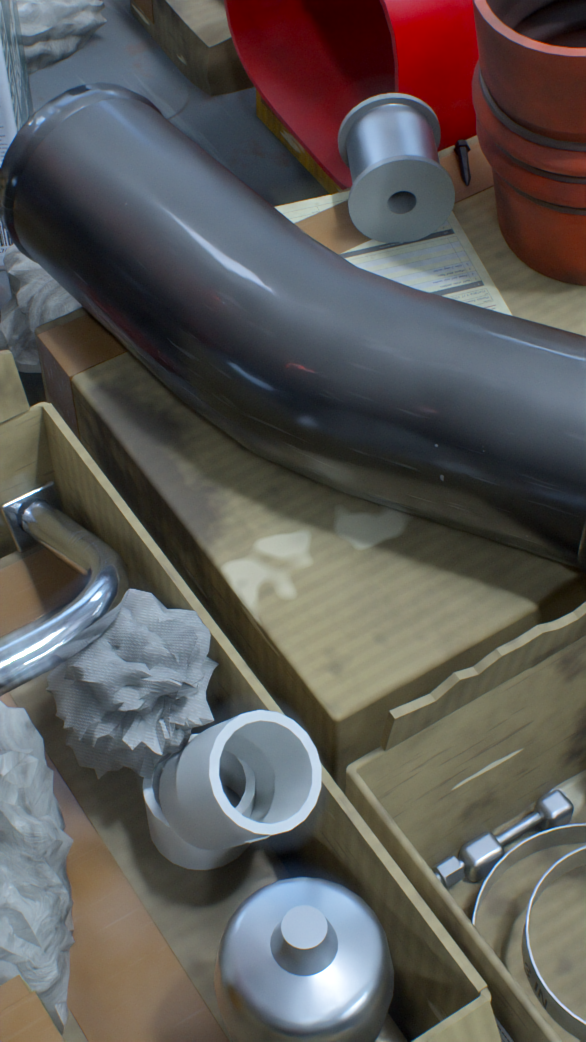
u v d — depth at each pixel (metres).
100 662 0.666
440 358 0.705
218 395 0.748
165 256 0.758
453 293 0.871
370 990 0.562
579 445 0.684
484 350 0.705
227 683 0.694
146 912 0.685
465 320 0.718
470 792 0.754
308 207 0.914
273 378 0.725
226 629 0.791
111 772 0.727
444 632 0.735
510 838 0.793
